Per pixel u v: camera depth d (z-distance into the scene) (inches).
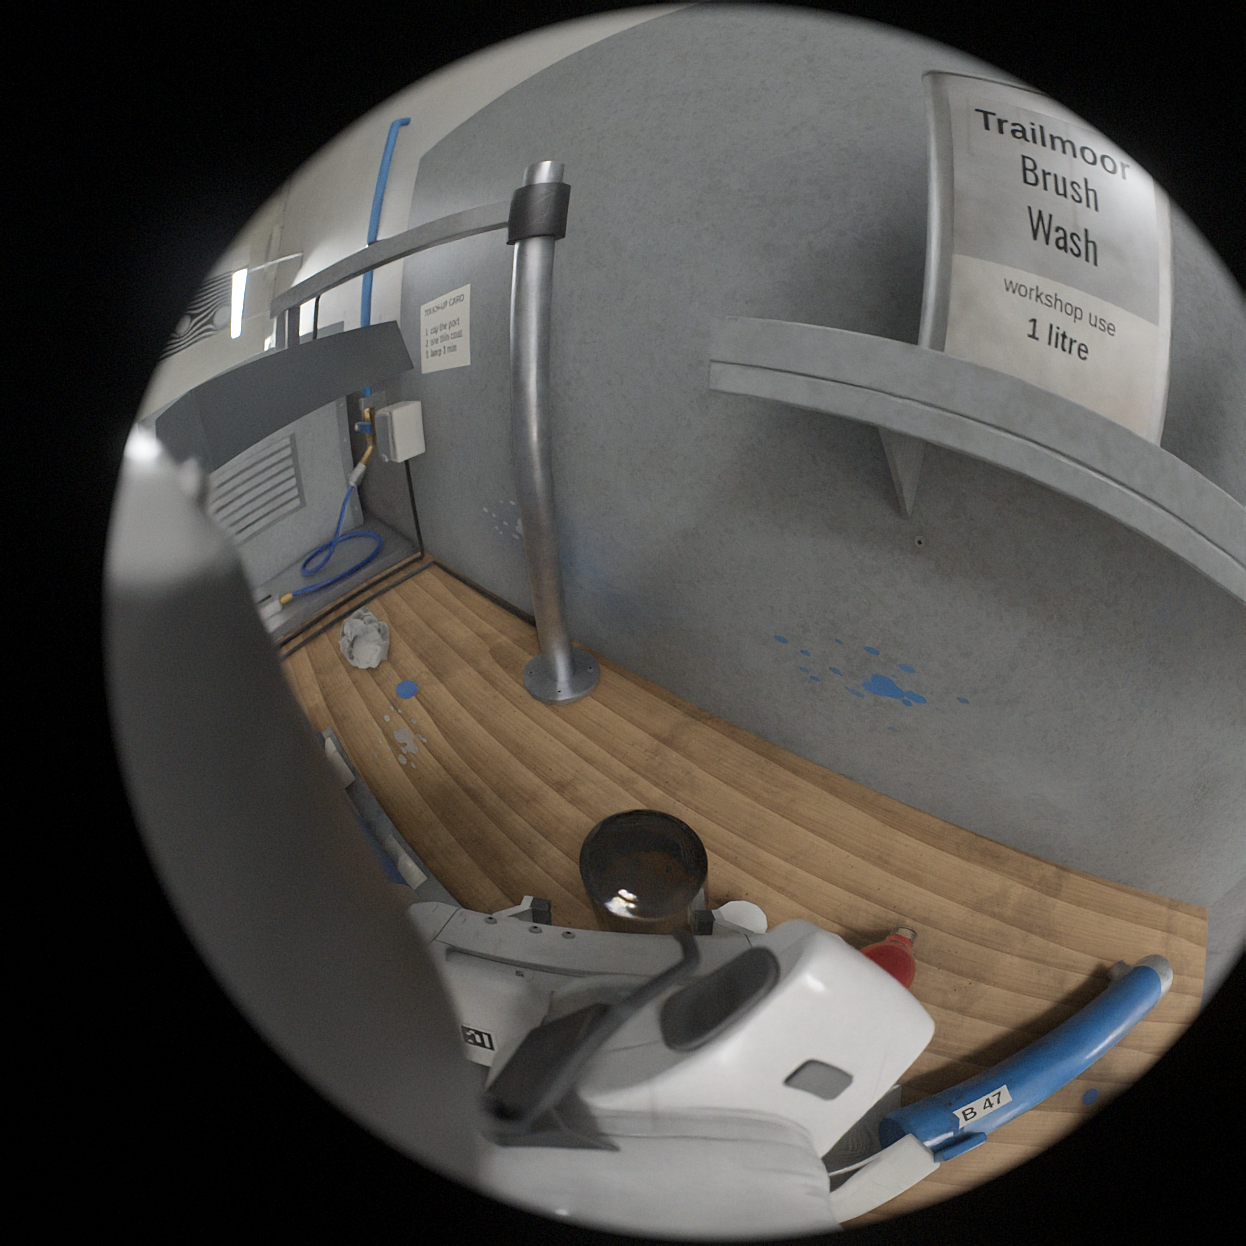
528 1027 4.14
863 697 14.58
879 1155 4.01
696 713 18.73
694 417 13.13
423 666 19.36
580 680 19.26
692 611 16.84
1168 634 7.95
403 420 20.24
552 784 15.42
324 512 27.77
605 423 14.94
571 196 10.66
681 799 15.49
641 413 14.01
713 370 6.29
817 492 12.30
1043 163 2.70
